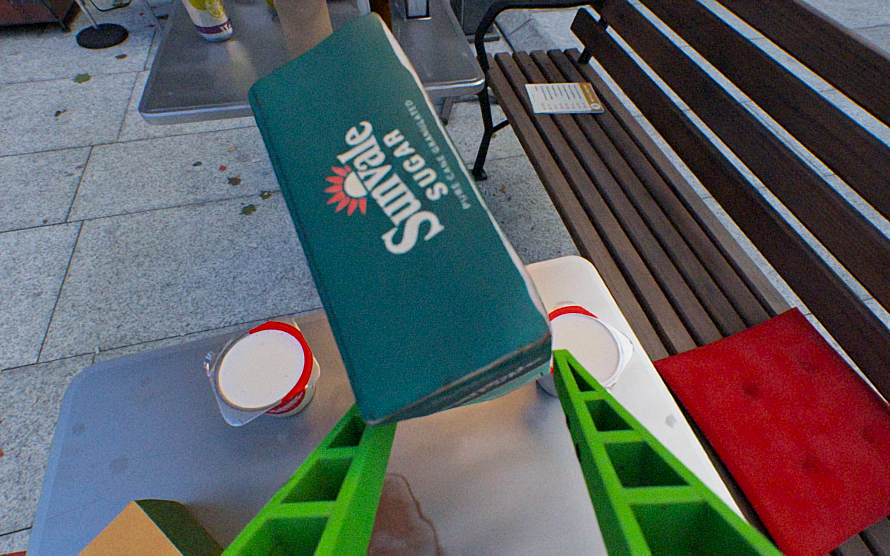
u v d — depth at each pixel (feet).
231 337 1.359
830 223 2.259
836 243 2.239
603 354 1.141
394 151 0.258
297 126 0.286
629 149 3.478
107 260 4.386
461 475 1.145
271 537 0.210
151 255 4.443
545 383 1.240
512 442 1.200
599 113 3.759
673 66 3.123
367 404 0.223
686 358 2.279
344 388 1.273
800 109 2.361
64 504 1.073
